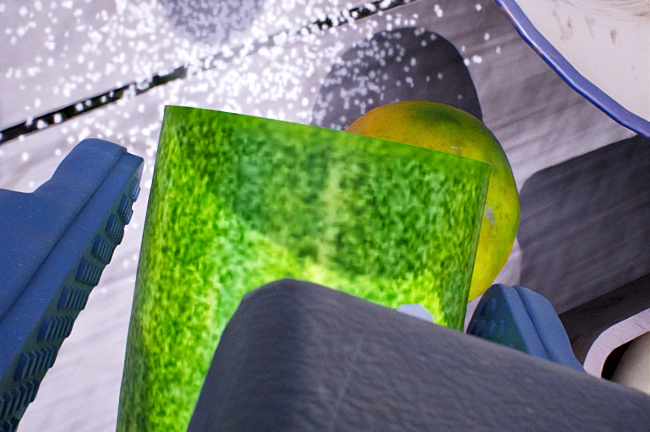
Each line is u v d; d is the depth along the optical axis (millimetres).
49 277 102
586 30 375
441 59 389
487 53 396
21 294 96
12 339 88
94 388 343
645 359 378
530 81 404
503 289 154
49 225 112
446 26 389
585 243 418
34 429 335
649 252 431
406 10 382
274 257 134
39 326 94
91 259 123
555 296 413
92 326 342
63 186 126
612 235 423
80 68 337
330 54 371
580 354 337
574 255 416
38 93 332
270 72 363
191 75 353
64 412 339
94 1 338
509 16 285
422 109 337
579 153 415
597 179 419
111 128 342
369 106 378
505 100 400
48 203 117
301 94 367
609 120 420
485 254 327
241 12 356
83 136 337
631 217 426
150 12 345
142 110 346
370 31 377
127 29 342
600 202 420
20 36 329
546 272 411
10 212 112
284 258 134
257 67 361
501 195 330
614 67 364
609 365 420
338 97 373
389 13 380
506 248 339
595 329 362
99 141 148
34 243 106
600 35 378
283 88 365
